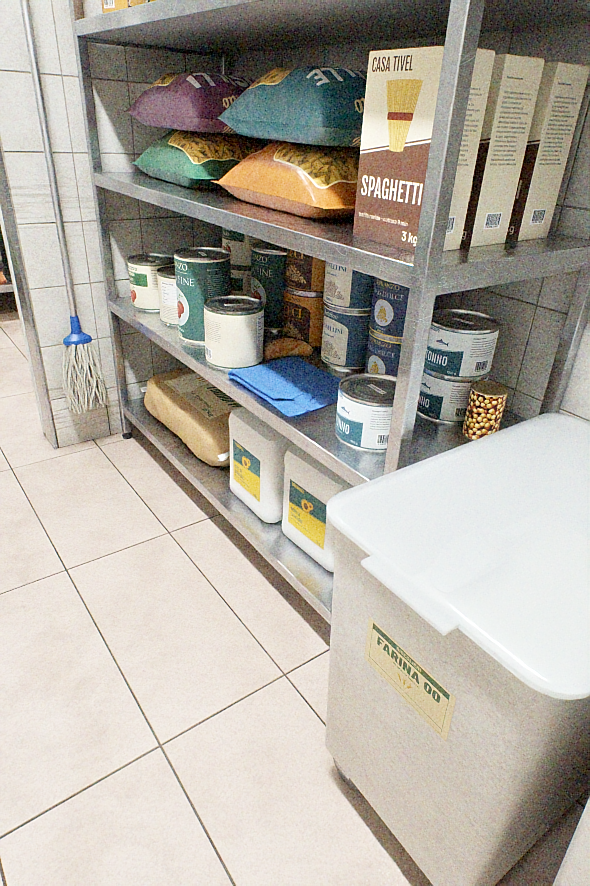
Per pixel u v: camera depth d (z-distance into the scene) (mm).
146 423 2083
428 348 1256
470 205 977
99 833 1041
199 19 1215
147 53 1810
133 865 1000
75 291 1985
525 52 1139
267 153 1281
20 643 1396
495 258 922
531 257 972
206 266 1559
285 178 1211
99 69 1753
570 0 866
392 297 1314
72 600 1524
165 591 1567
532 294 1256
